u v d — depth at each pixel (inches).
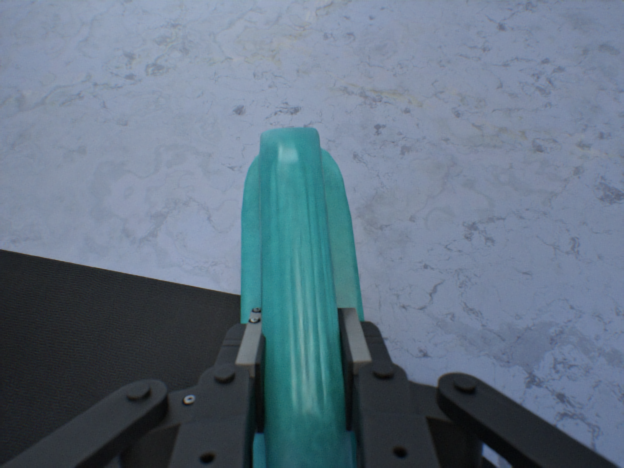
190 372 7.18
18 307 7.69
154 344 7.39
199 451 2.58
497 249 8.28
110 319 7.59
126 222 8.54
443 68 10.52
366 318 7.65
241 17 11.38
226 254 8.22
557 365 7.29
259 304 6.08
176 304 7.72
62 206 8.71
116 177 9.04
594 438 6.77
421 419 2.88
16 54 10.73
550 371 7.24
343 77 10.38
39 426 6.80
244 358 4.10
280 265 4.82
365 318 7.65
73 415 6.87
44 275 7.97
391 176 9.06
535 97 10.09
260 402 4.12
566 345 7.44
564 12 11.49
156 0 11.70
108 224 8.52
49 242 8.34
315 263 4.84
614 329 7.57
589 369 7.26
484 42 10.95
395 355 7.36
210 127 9.66
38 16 11.39
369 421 2.86
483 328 7.57
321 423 4.14
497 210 8.68
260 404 4.13
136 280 7.93
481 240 8.37
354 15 11.43
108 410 3.25
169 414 3.49
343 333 4.63
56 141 9.47
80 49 10.82
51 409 6.91
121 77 10.37
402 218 8.59
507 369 7.25
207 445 2.63
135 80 10.32
